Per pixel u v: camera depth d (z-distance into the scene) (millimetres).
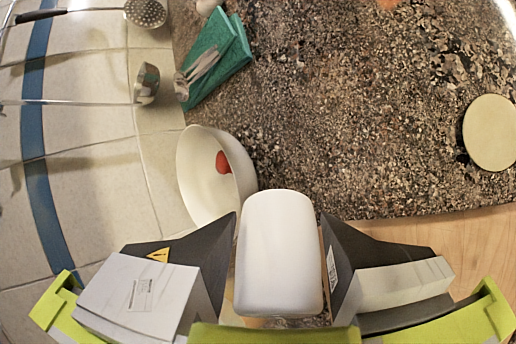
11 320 119
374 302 51
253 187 252
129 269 60
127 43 356
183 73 321
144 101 326
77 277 253
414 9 112
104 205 313
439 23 102
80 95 293
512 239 74
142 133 375
